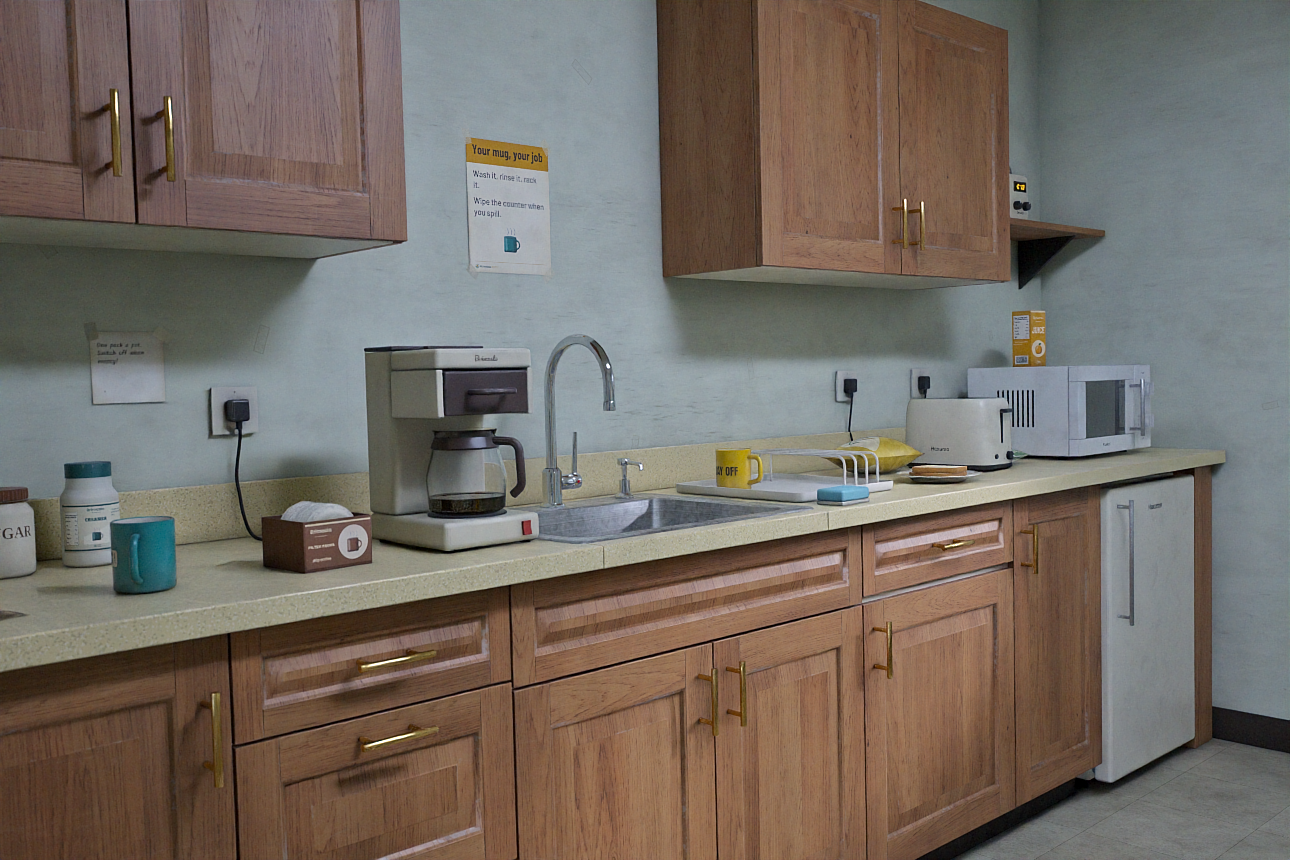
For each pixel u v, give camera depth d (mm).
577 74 2666
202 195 1768
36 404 1914
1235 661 3663
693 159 2759
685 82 2765
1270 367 3545
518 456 1939
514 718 1858
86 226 1711
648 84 2814
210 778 1526
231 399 2108
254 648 1564
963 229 3165
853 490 2420
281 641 1589
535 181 2588
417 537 1924
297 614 1561
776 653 2280
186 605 1492
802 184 2710
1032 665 2953
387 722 1702
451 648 1776
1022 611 2903
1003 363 3921
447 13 2430
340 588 1603
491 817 1829
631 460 2772
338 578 1668
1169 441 3778
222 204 1789
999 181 3281
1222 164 3616
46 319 1922
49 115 1625
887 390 3485
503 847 1846
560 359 2648
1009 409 3098
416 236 2389
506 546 1942
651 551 1995
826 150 2766
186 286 2076
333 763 1645
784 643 2295
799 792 2336
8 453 1887
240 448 2122
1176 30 3697
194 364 2088
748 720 2237
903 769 2575
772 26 2628
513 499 2541
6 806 1365
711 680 2106
